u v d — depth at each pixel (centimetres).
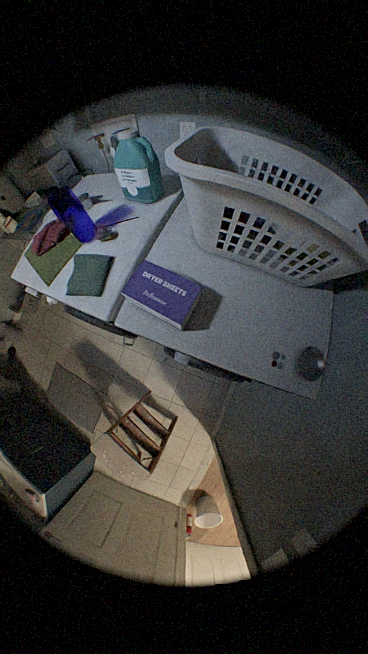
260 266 40.6
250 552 19.3
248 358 38.8
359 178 18.3
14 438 64.4
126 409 128.7
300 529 15.7
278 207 19.4
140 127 31.9
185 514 101.9
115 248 44.2
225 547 92.5
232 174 16.1
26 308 125.1
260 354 39.0
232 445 82.4
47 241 43.0
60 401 127.8
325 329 39.9
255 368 38.4
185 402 129.9
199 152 25.9
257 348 39.2
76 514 57.7
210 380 132.7
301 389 37.3
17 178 46.3
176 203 50.3
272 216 21.9
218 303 41.1
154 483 116.7
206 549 87.8
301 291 41.8
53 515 45.0
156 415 128.0
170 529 77.1
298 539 12.9
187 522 96.9
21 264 44.9
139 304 34.9
